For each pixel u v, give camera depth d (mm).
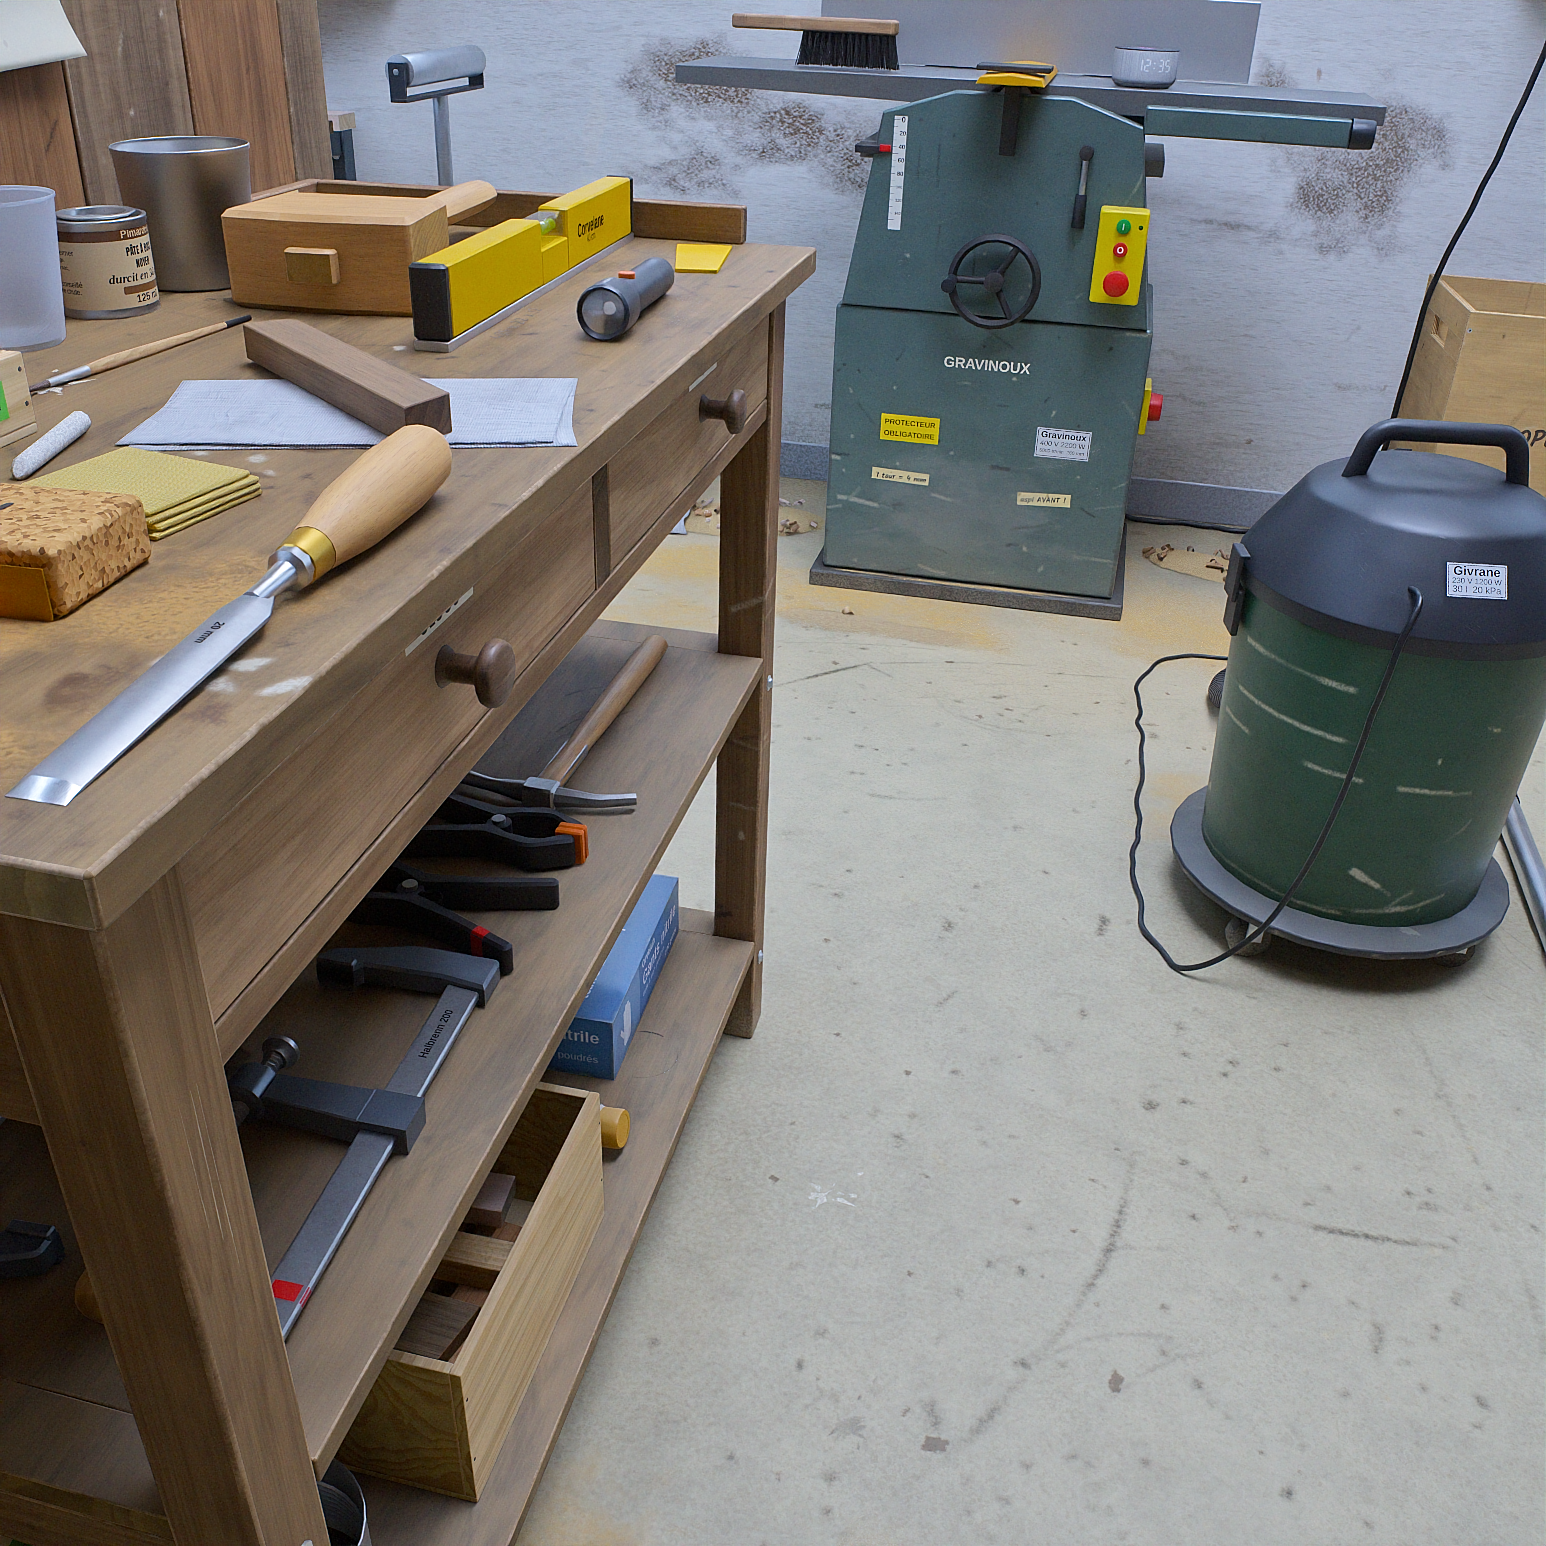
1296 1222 1334
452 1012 852
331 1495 879
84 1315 661
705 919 1505
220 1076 494
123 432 707
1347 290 2716
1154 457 2954
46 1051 448
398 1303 684
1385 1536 1063
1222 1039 1560
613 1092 1275
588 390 792
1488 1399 1169
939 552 2561
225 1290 516
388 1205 737
